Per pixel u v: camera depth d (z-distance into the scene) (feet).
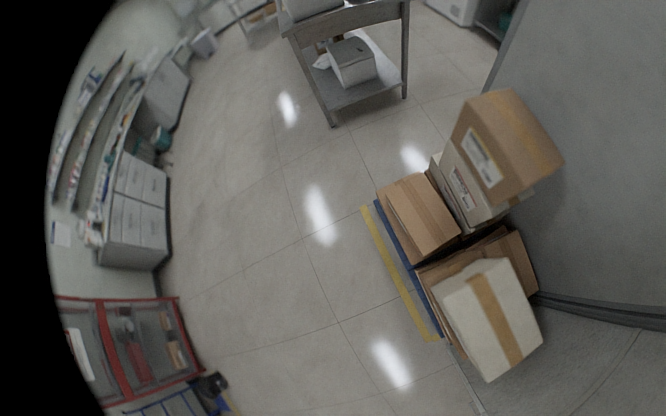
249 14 7.651
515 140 1.465
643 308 0.892
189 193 4.413
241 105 5.085
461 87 5.054
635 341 0.816
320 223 4.220
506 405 1.348
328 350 3.630
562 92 1.255
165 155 4.848
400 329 3.761
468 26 5.968
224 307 3.728
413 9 6.301
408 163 4.508
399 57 5.346
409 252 3.075
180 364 2.511
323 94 4.216
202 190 4.423
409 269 3.597
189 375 2.386
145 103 2.775
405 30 2.853
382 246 4.120
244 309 3.753
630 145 0.833
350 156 4.551
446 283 2.049
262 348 3.554
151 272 3.437
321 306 3.846
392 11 2.468
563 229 2.012
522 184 1.401
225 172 4.528
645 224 0.869
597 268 1.574
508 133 1.478
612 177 1.127
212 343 3.446
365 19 2.465
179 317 3.289
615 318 1.304
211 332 3.525
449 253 3.418
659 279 0.721
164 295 3.611
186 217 4.238
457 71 5.218
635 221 0.978
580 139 1.326
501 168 1.574
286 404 3.201
